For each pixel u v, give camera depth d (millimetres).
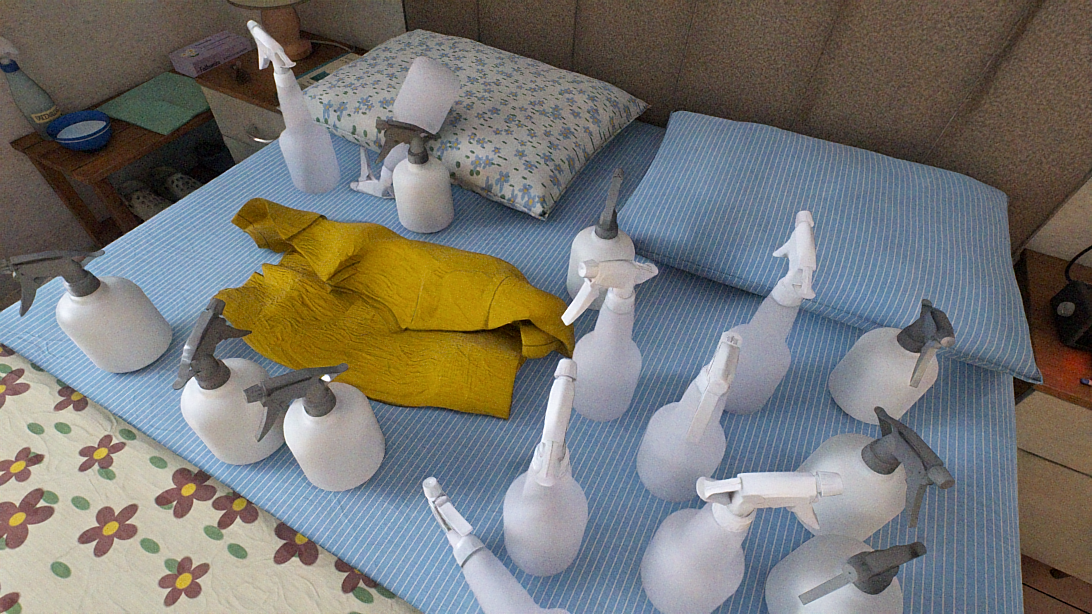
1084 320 941
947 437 719
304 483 652
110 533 600
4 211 1541
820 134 1140
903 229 806
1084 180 988
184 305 824
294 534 609
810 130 1144
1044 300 1045
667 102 1246
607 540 621
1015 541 636
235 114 1513
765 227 816
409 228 937
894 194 863
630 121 1111
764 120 1173
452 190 1032
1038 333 990
